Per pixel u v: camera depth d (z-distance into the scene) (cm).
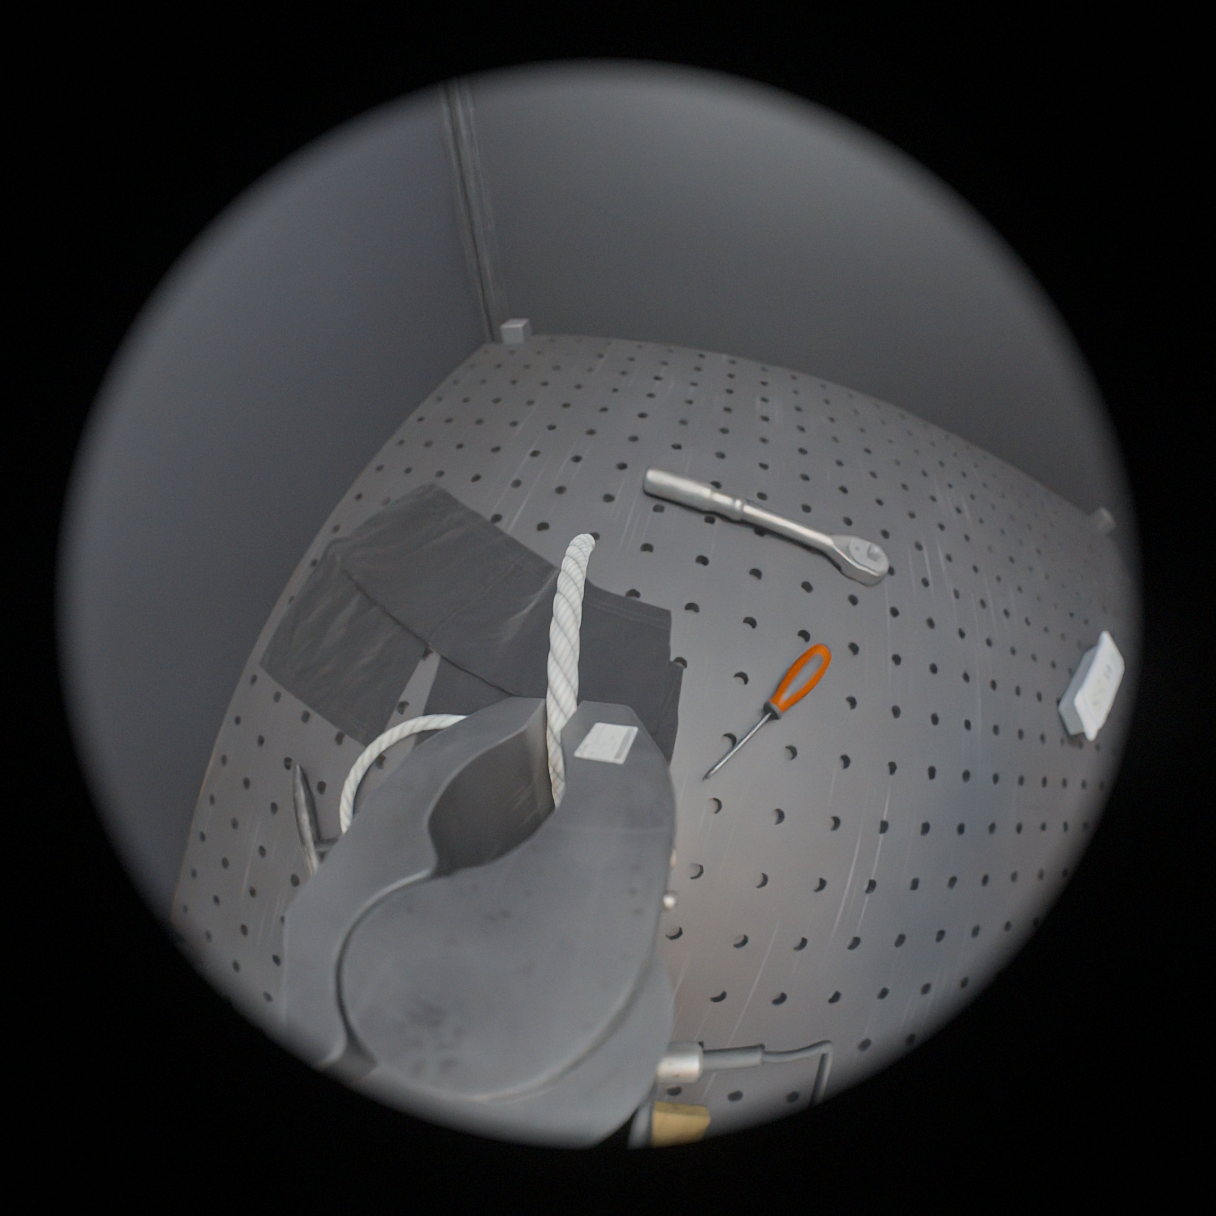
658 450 45.0
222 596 29.4
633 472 43.3
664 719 30.2
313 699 31.7
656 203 37.3
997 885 18.3
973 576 35.0
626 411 49.1
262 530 33.4
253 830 24.9
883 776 26.3
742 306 48.9
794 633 33.3
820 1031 15.5
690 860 25.0
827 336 47.4
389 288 37.3
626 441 46.0
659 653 32.5
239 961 17.3
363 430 44.5
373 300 36.0
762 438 46.2
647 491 40.8
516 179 36.4
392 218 30.5
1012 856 19.2
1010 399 37.2
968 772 24.9
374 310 37.0
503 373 56.4
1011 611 32.3
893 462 44.4
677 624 34.3
